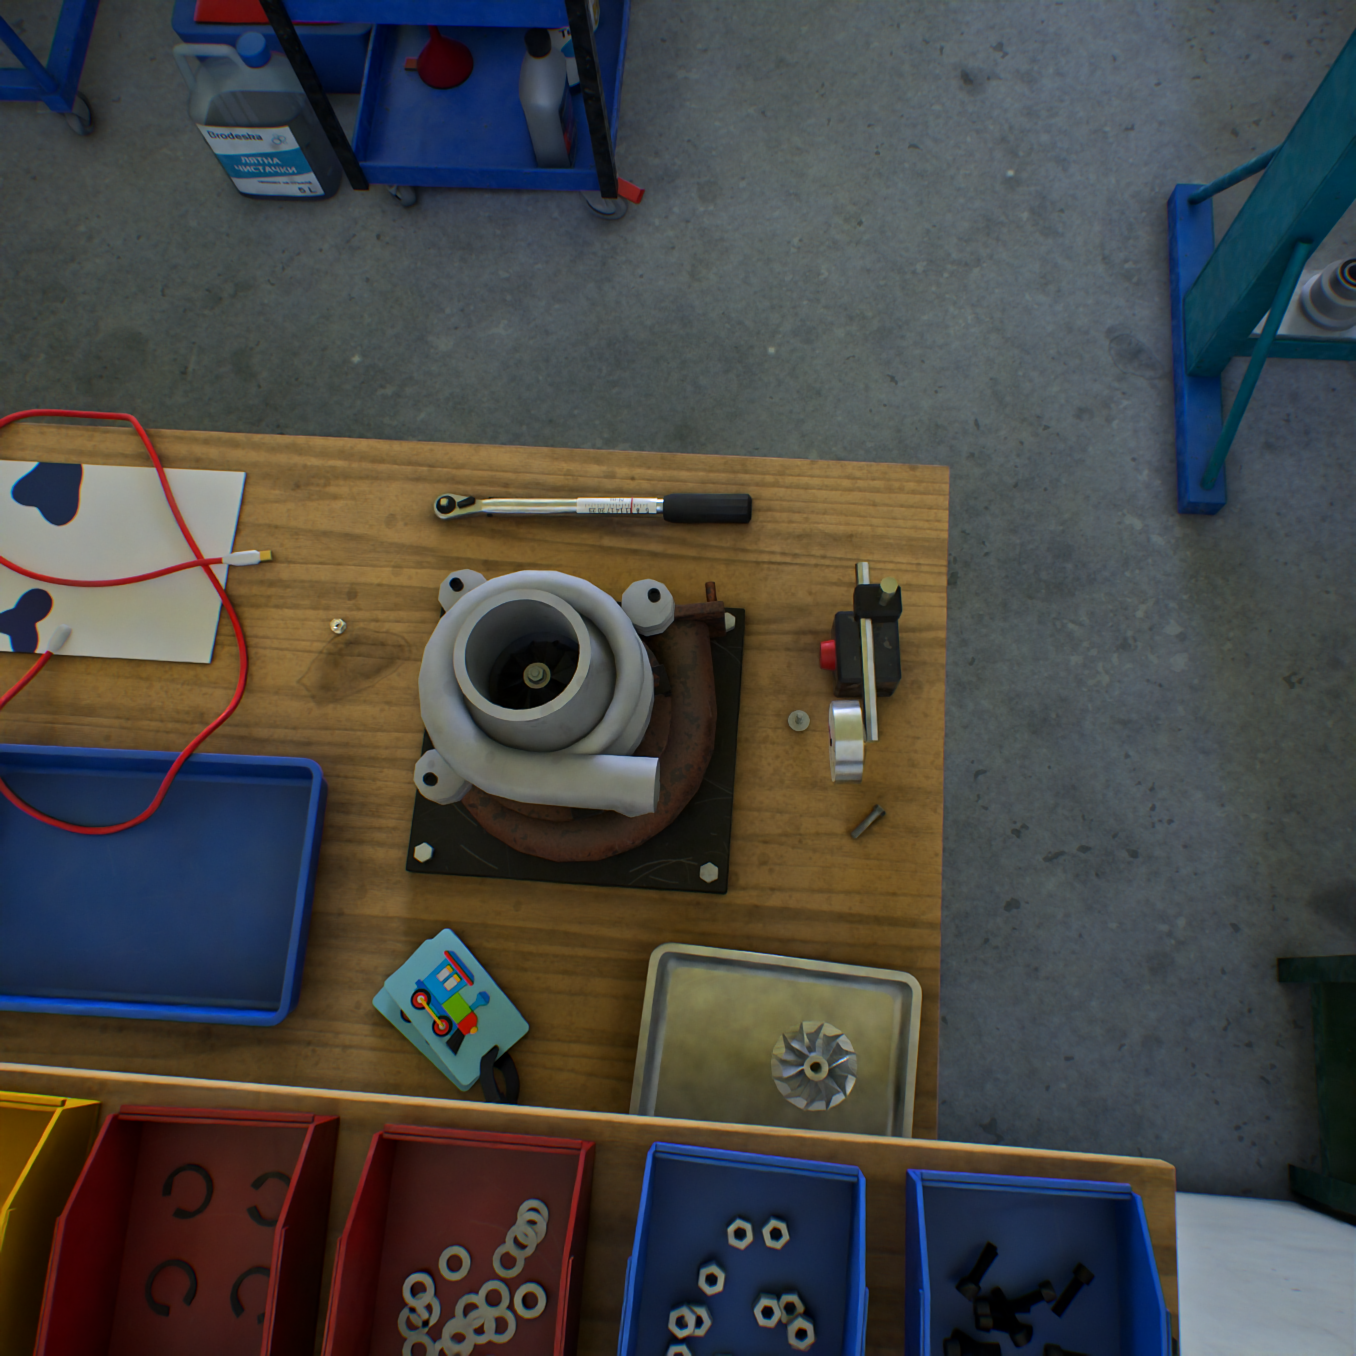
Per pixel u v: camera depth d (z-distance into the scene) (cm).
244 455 105.5
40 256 214.0
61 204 216.8
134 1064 91.9
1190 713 181.8
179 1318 58.1
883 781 95.0
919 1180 55.4
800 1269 57.3
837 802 94.7
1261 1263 119.9
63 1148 58.1
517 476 103.7
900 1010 89.7
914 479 101.8
